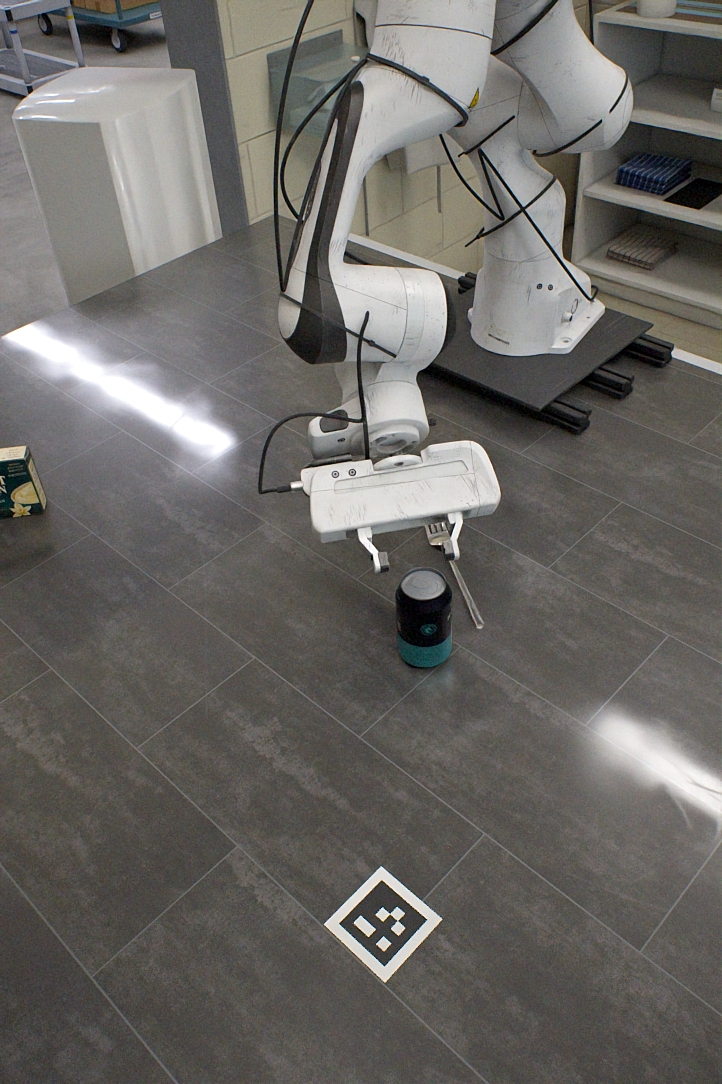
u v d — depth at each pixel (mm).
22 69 5433
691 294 3156
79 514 1208
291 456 1275
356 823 849
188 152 1882
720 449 1229
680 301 3185
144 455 1297
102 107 1753
